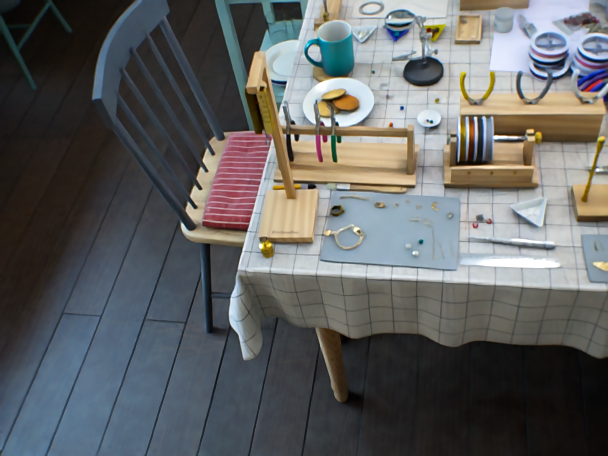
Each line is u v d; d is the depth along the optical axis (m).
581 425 1.669
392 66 1.476
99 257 2.240
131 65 2.912
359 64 1.497
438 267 1.121
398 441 1.707
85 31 3.137
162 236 2.260
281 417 1.792
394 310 1.209
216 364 1.921
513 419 1.702
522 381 1.762
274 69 2.320
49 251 2.289
